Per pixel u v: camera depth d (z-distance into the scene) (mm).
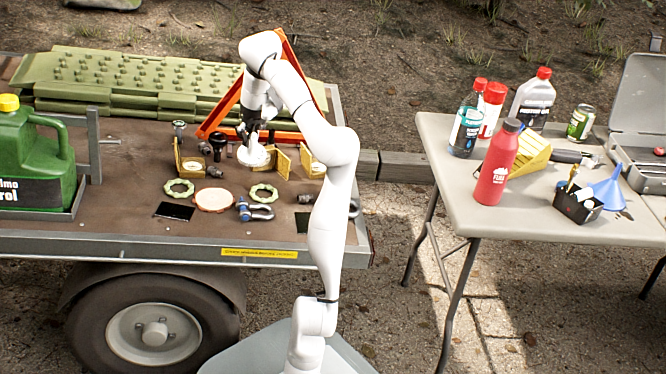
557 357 2540
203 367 1899
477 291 2757
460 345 2512
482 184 1901
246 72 1754
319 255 1643
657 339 2698
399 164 3228
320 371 1931
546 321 2676
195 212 1922
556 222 1912
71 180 1822
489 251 2972
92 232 1799
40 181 1749
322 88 2483
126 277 1895
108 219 1848
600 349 2607
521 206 1950
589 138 2327
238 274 2056
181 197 1960
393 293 2675
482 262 2906
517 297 2765
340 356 1984
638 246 1934
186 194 1961
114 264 1886
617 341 2655
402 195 3210
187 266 1906
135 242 1793
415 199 3199
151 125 2241
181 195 1956
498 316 2662
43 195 1774
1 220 1789
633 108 2235
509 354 2515
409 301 2653
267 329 2038
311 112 1616
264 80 1756
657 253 3140
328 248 1636
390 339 2484
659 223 1983
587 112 2221
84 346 2013
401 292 2686
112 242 1785
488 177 1879
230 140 2214
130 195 1941
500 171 1857
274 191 2033
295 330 1671
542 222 1903
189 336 2093
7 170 1721
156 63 2403
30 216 1795
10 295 2403
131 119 2252
